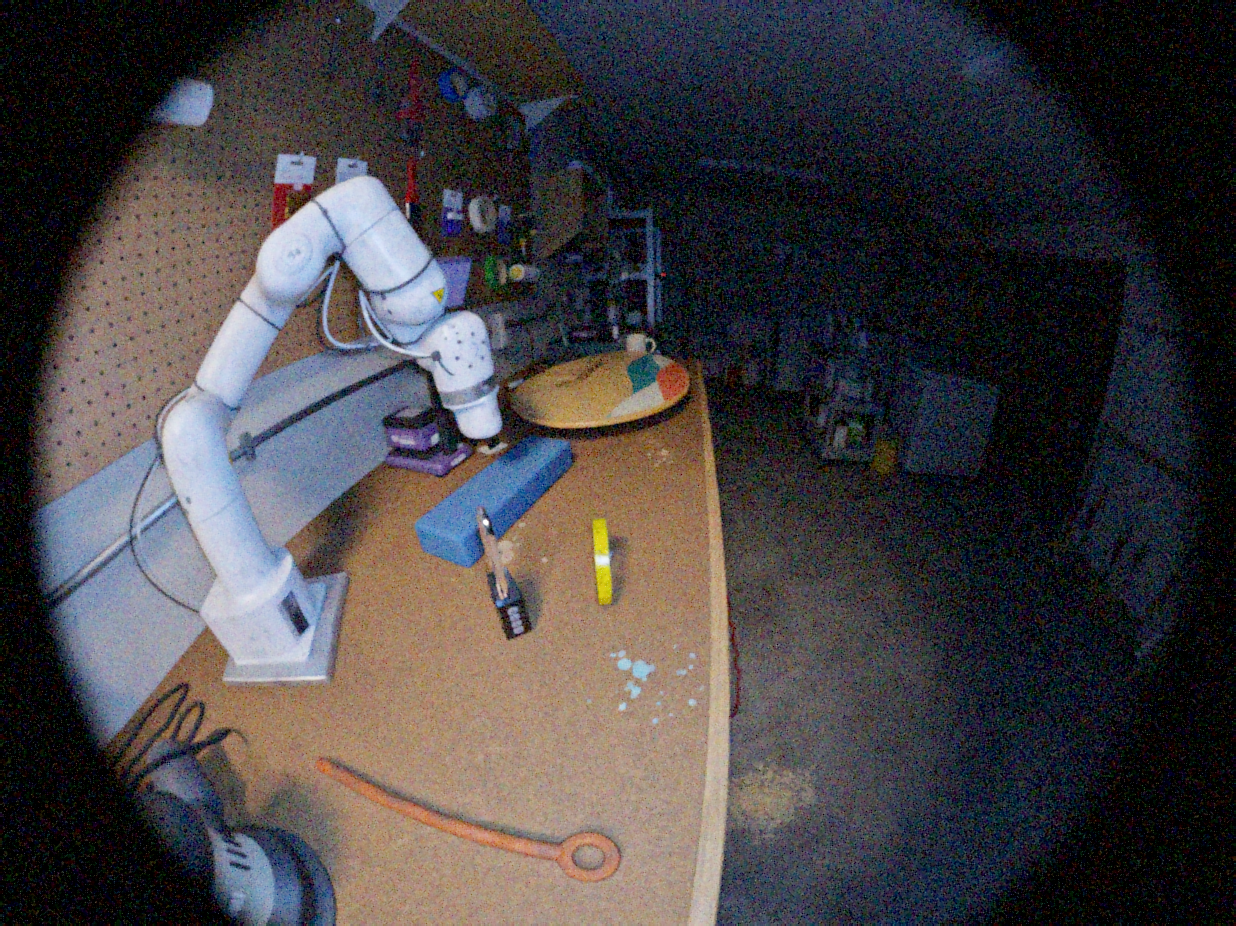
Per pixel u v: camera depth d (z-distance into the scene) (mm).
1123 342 689
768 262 4264
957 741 719
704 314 4756
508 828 185
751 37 718
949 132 853
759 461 2714
